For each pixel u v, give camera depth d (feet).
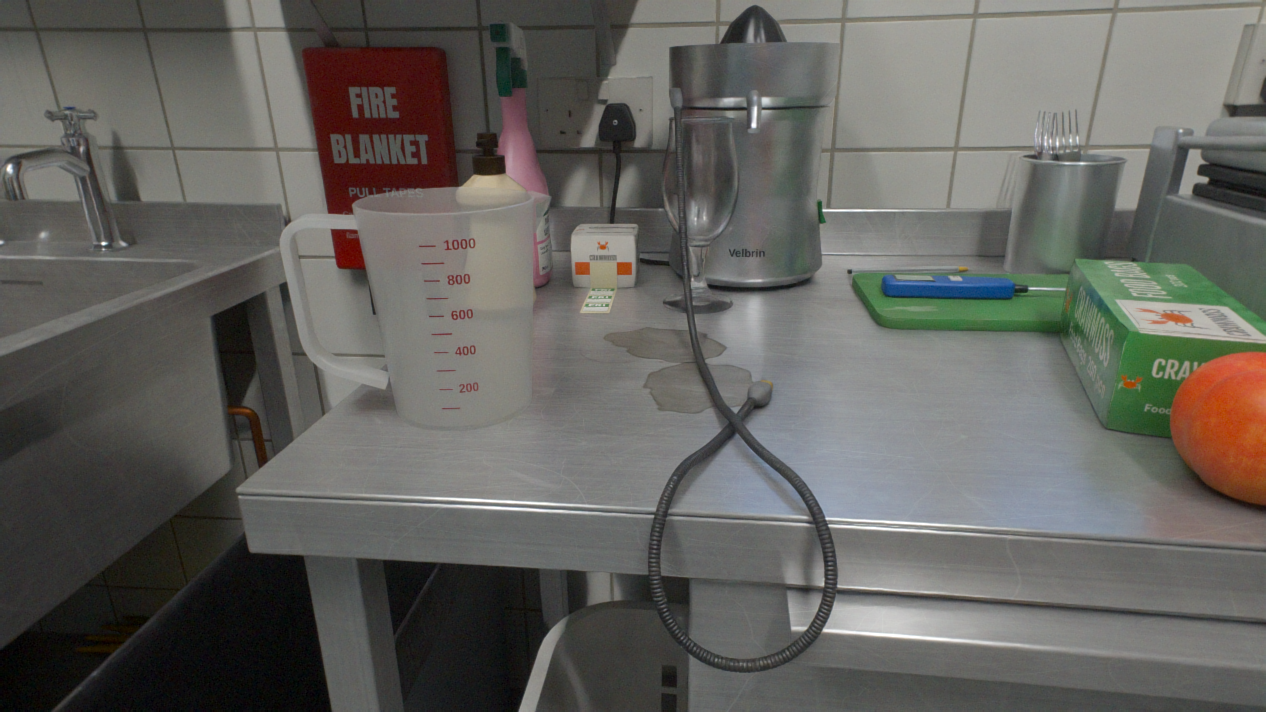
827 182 3.230
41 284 3.389
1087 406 1.750
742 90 2.436
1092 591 1.310
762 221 2.605
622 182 3.324
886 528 1.317
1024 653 1.260
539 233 2.717
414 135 3.225
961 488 1.411
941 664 1.287
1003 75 3.014
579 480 1.452
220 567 2.887
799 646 1.277
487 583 3.419
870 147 3.162
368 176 3.310
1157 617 1.323
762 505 1.361
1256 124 2.201
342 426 1.692
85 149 3.293
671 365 2.020
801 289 2.726
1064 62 2.976
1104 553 1.282
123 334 2.599
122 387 2.769
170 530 4.282
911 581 1.344
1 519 2.348
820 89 2.499
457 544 1.428
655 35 3.105
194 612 2.749
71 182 3.620
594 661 3.214
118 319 2.576
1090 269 2.028
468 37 3.190
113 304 2.638
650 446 1.582
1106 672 1.255
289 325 3.754
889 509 1.345
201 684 2.796
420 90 3.157
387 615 1.766
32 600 2.477
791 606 1.350
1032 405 1.758
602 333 2.280
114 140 3.526
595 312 2.481
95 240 3.414
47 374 2.321
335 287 3.656
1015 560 1.306
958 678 1.427
